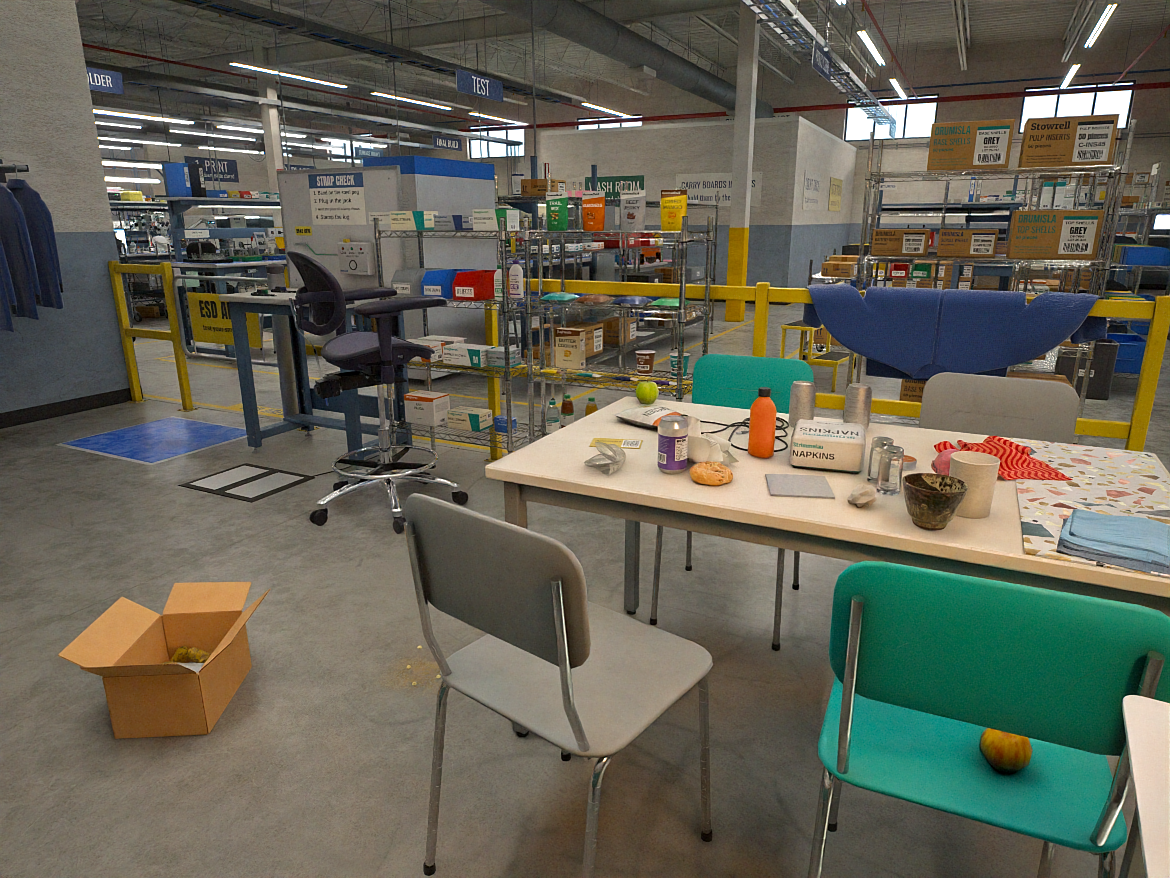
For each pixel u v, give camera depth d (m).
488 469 1.722
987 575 1.327
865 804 1.710
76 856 1.574
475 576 1.234
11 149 4.703
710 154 11.734
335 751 1.885
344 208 4.135
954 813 1.101
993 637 0.982
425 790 1.755
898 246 4.408
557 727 1.280
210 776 1.801
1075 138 3.826
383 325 2.994
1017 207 9.853
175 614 2.178
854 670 1.068
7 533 3.210
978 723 1.036
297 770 1.820
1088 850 1.036
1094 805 1.106
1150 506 1.462
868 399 1.962
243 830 1.641
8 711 2.042
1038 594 0.940
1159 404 5.404
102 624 2.022
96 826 1.652
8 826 1.653
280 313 3.939
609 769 1.821
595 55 15.530
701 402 2.642
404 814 1.684
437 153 20.715
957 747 1.229
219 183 15.302
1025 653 0.970
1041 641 0.958
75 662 1.870
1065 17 12.614
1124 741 0.948
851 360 4.468
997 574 1.319
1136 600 1.231
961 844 1.600
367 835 1.627
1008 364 2.898
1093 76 13.863
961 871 1.533
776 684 2.153
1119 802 0.973
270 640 2.385
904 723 1.288
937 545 1.314
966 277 12.241
